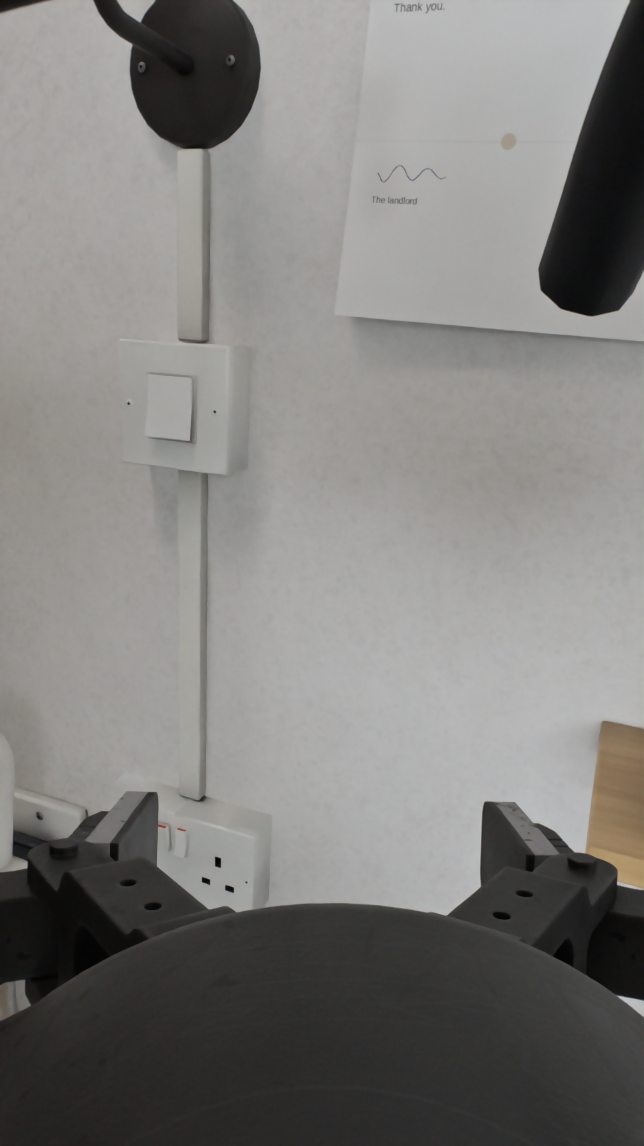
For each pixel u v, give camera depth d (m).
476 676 0.541
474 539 0.515
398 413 0.512
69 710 0.697
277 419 0.545
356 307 0.487
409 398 0.506
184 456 0.542
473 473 0.504
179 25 0.482
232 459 0.539
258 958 0.051
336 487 0.542
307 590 0.573
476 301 0.463
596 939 0.131
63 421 0.614
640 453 0.463
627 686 0.504
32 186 0.568
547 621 0.512
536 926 0.102
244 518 0.576
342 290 0.488
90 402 0.600
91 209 0.555
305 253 0.506
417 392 0.503
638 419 0.459
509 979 0.052
